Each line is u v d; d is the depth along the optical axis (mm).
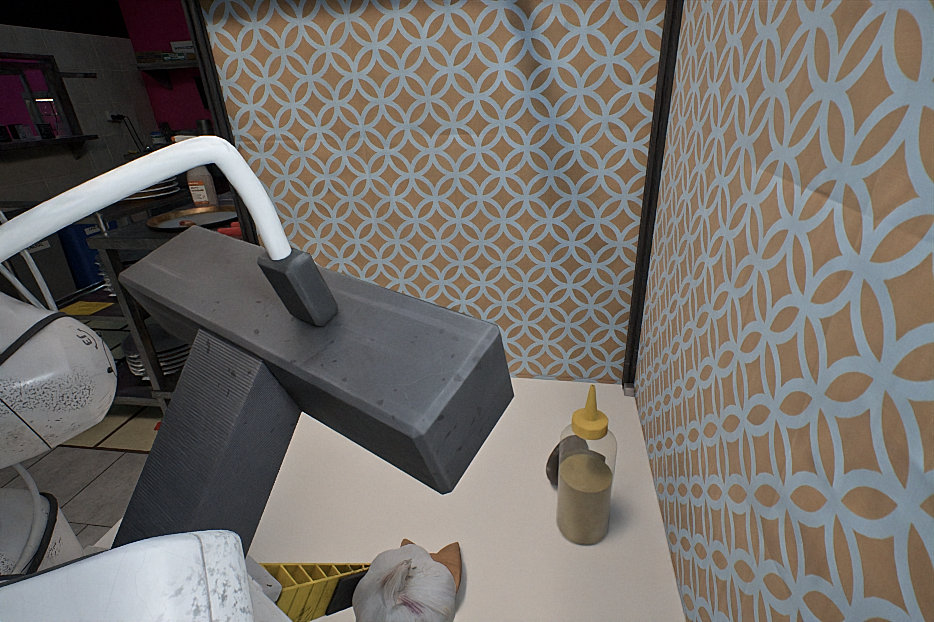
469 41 716
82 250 3518
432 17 712
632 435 786
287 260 98
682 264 582
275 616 168
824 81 283
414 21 719
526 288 871
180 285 134
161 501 113
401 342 99
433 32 720
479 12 697
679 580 545
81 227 3496
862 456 235
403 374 93
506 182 795
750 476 363
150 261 148
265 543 630
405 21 721
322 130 817
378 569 229
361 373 95
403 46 736
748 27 404
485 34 708
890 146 224
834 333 262
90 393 351
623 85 702
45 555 375
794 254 309
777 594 316
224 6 761
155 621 68
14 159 3328
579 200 785
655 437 695
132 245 1463
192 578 73
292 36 761
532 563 585
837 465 255
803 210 300
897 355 214
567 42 693
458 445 96
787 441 309
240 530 119
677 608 528
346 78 773
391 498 689
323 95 791
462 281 890
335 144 823
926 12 206
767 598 329
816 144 288
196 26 764
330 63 767
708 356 471
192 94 4325
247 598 80
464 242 855
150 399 1941
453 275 888
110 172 79
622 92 707
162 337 2176
